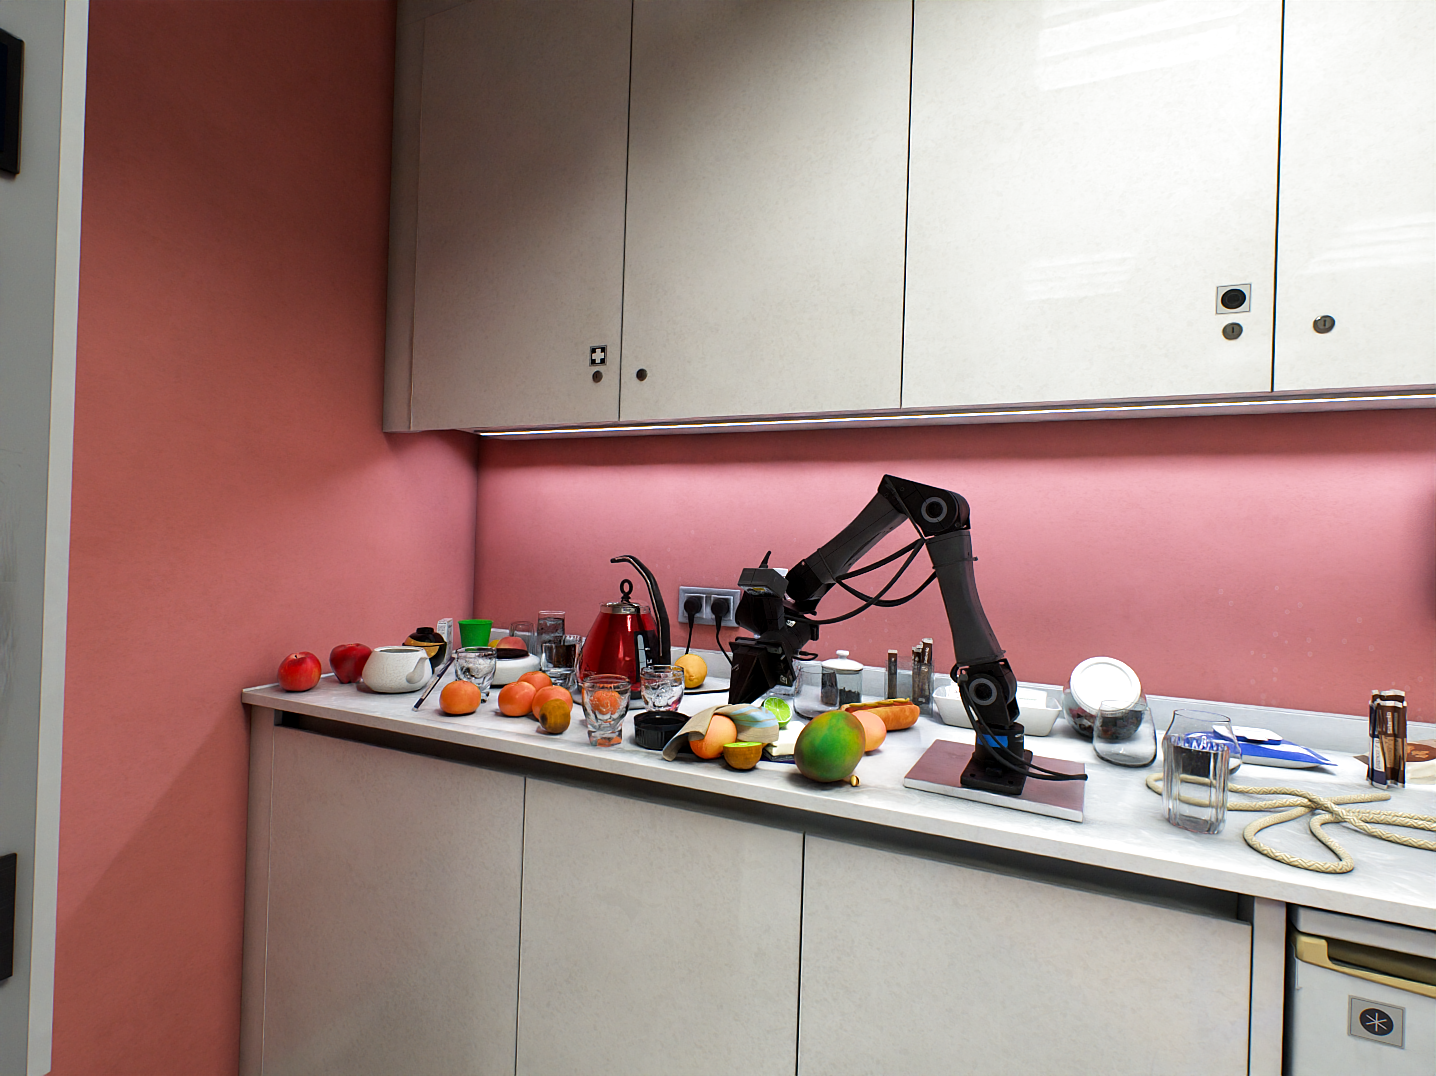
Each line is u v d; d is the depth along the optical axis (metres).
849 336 1.170
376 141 1.578
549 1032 1.060
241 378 1.316
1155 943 0.748
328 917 1.256
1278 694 1.192
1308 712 1.175
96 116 1.098
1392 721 0.966
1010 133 1.074
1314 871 0.711
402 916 1.184
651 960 0.992
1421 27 0.883
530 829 1.080
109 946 1.146
